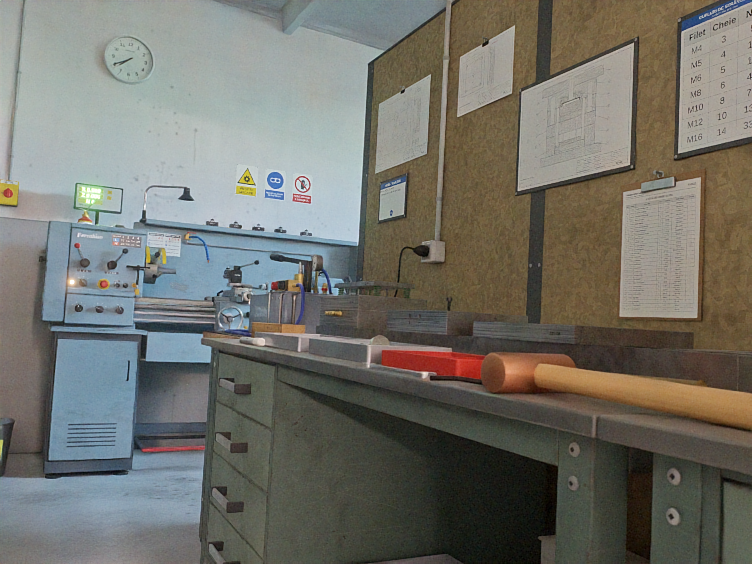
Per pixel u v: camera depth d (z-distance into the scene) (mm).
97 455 3478
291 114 4752
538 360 703
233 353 1674
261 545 1378
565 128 1823
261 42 4669
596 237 1701
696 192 1440
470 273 2184
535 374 692
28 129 4009
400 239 2624
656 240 1524
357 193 4966
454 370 854
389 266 2689
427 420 845
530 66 1986
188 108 4433
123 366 3546
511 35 2071
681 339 1050
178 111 4403
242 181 4579
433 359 900
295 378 1273
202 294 4280
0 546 2422
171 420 4330
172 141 4381
